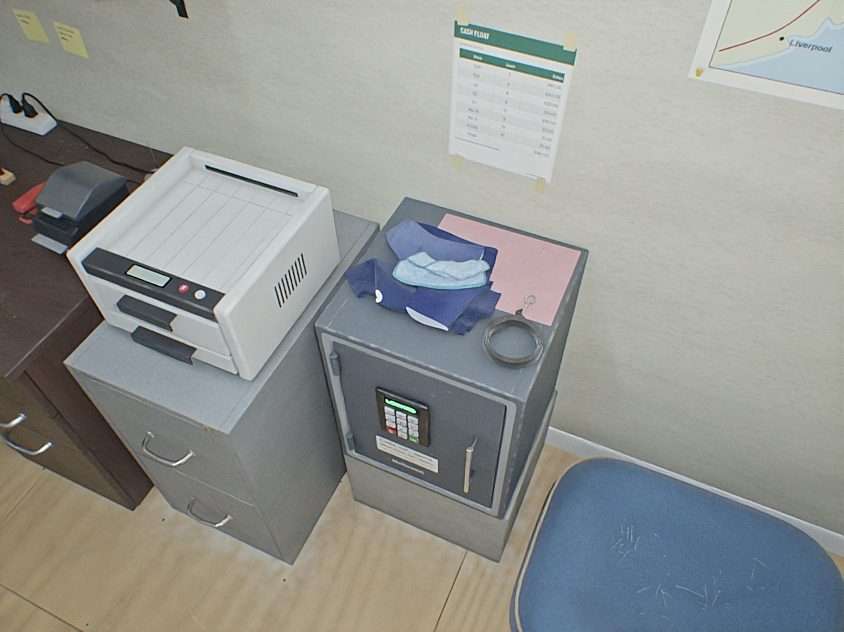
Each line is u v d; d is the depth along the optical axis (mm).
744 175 1118
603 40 1054
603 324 1526
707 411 1593
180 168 1403
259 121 1521
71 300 1416
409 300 1240
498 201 1391
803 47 939
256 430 1332
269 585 1750
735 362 1438
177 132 1676
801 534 1636
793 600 1549
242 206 1360
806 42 933
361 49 1260
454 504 1611
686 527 1679
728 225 1200
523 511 1868
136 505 1853
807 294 1236
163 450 1493
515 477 1472
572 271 1326
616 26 1029
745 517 1652
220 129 1598
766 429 1551
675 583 1638
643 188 1219
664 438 1743
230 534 1820
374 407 1398
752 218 1170
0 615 1713
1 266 1482
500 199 1384
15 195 1634
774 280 1244
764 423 1539
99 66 1618
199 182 1408
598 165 1224
